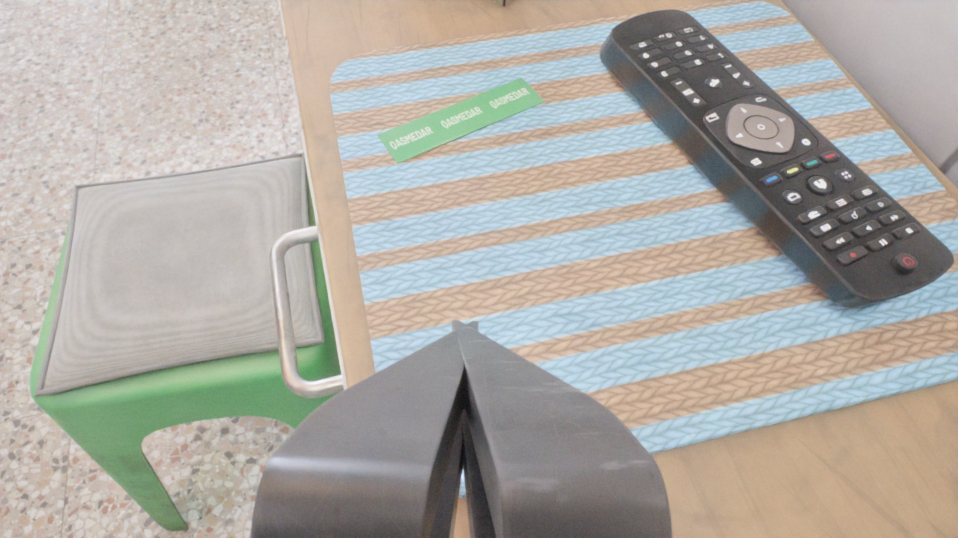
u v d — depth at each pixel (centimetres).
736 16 35.7
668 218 27.3
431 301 24.8
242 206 70.4
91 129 137.7
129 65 150.0
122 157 133.1
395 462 7.3
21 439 98.8
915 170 29.1
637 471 7.2
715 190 28.3
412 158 29.2
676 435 21.9
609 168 29.0
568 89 32.0
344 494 6.9
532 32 34.7
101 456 70.0
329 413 8.5
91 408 61.8
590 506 6.9
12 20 159.2
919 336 24.2
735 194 26.7
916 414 22.8
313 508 6.8
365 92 31.8
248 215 69.7
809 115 31.1
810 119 31.0
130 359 60.8
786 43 34.3
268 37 156.8
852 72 35.0
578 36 34.5
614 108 31.3
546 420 8.5
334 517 6.8
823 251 23.8
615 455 7.4
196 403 64.4
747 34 34.8
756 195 25.6
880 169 29.1
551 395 9.4
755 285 25.4
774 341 24.0
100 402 61.4
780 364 23.4
